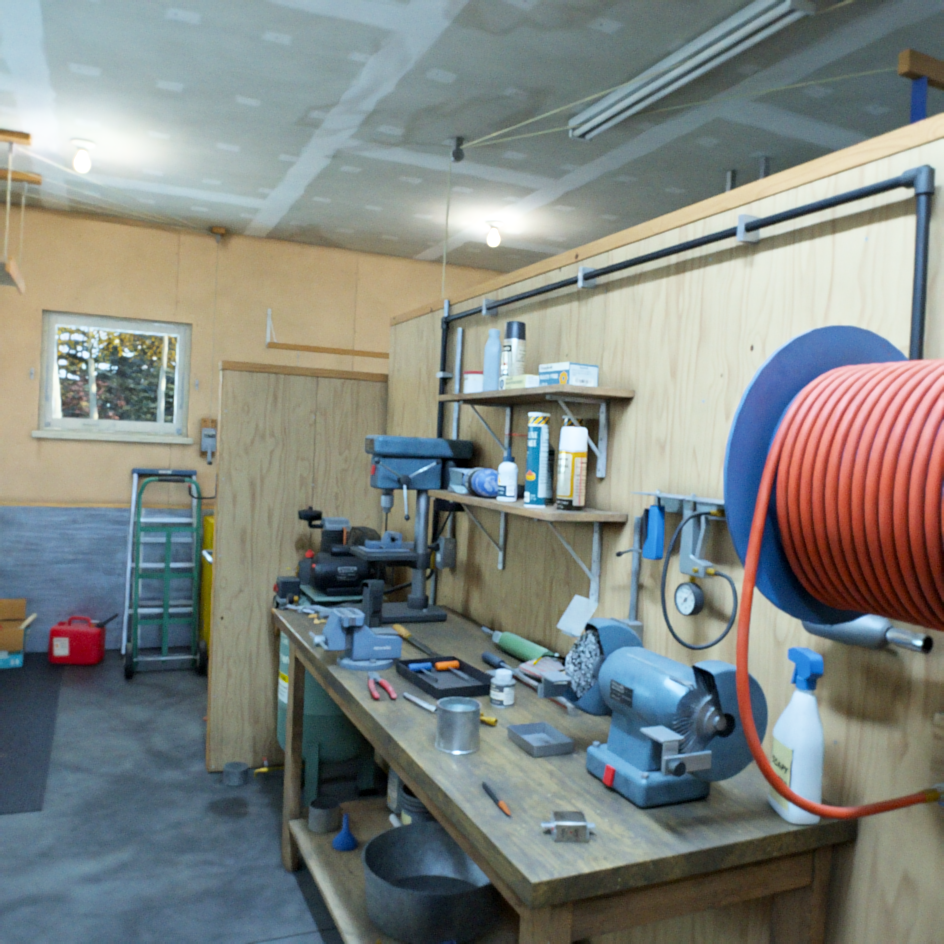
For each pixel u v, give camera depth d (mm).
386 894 2094
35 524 5164
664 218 1911
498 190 4383
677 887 1263
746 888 1321
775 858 1344
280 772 3562
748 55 2747
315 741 3128
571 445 1958
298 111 3432
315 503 3636
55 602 5231
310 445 3615
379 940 2060
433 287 6200
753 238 1626
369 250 5923
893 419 909
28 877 2595
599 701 1585
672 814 1350
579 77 2990
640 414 1981
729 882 1306
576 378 2033
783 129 3352
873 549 915
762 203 1628
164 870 2698
